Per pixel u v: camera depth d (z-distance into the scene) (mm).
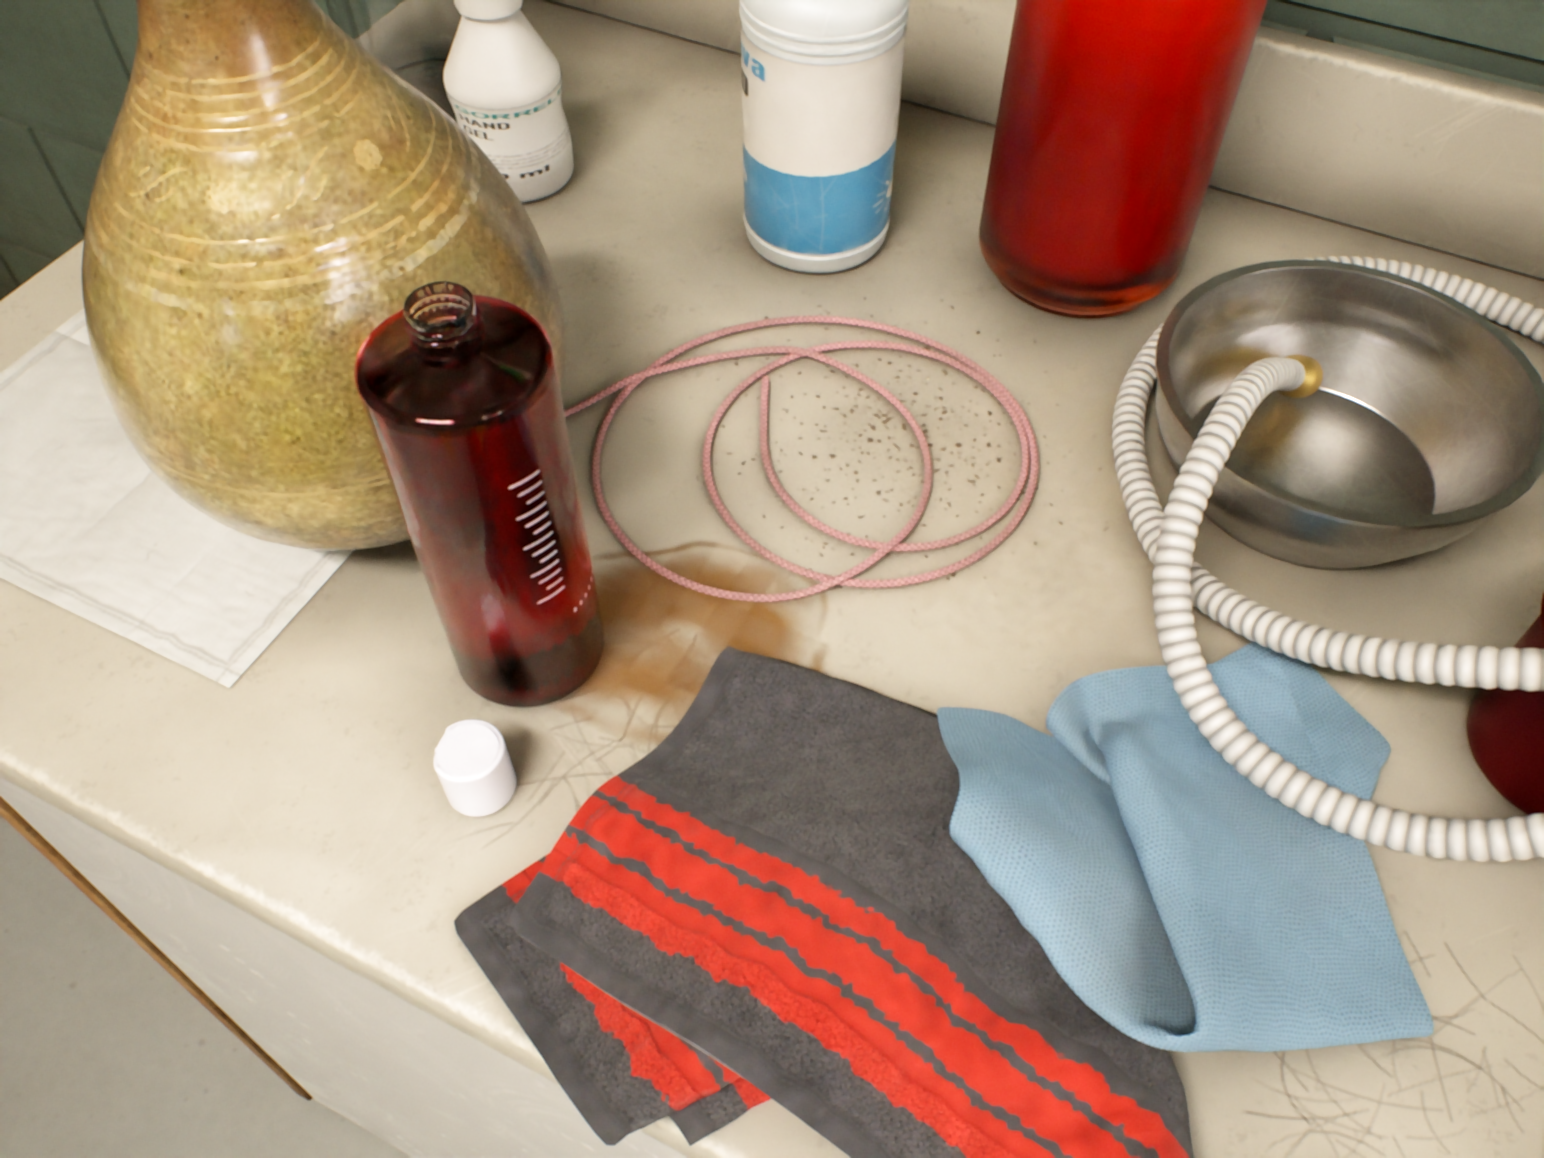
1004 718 500
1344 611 549
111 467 595
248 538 569
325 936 460
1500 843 428
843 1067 403
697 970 423
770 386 632
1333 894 458
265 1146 1275
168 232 422
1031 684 525
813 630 541
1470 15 625
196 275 424
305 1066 1061
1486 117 636
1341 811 457
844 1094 403
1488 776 494
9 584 554
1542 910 467
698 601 550
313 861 476
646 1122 402
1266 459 598
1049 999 428
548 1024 431
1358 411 617
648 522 578
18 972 1381
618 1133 398
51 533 570
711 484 586
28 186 1390
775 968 415
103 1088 1308
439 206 450
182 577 556
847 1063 404
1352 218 706
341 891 469
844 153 622
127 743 506
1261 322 616
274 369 436
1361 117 664
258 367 436
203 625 540
